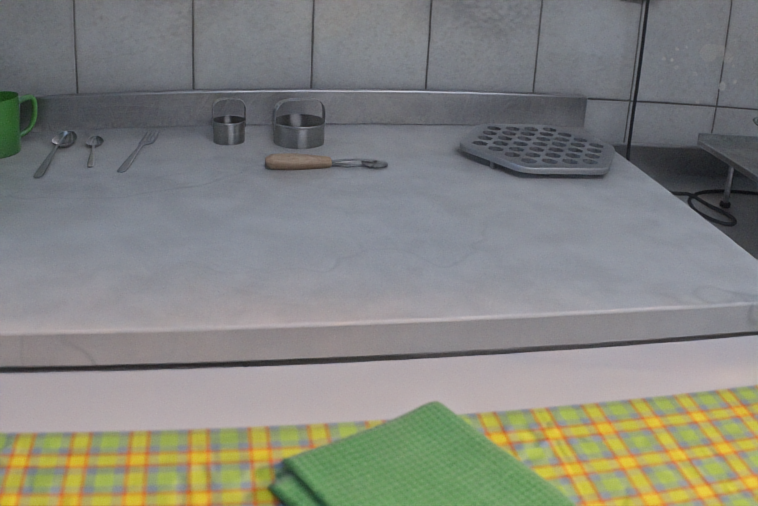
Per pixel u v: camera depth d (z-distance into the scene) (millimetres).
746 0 1435
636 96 1418
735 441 631
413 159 1230
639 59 1392
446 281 858
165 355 750
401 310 795
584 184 1173
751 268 933
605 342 833
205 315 765
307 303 798
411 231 976
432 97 1397
